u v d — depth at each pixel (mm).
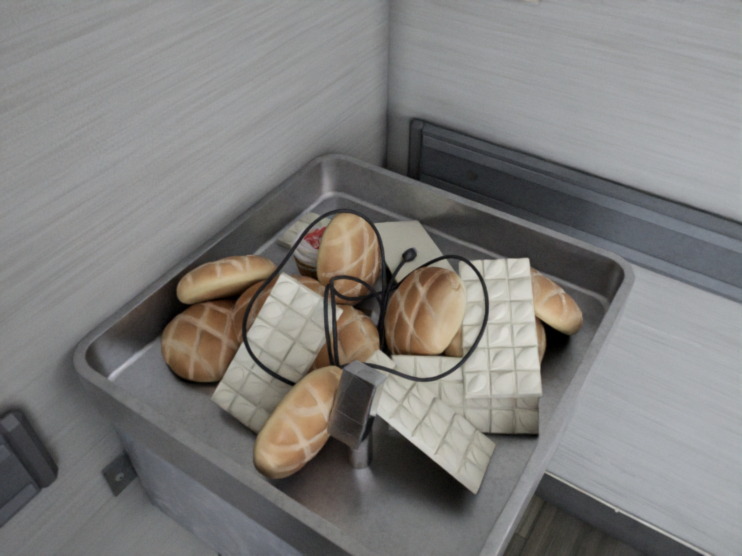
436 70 957
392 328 715
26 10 494
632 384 1106
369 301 800
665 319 990
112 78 584
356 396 559
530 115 914
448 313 663
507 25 855
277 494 545
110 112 596
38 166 554
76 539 787
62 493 735
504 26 858
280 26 753
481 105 949
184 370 695
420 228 885
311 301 644
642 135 841
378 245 783
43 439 679
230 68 709
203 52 666
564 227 967
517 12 837
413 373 668
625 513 1315
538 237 808
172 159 686
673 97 791
